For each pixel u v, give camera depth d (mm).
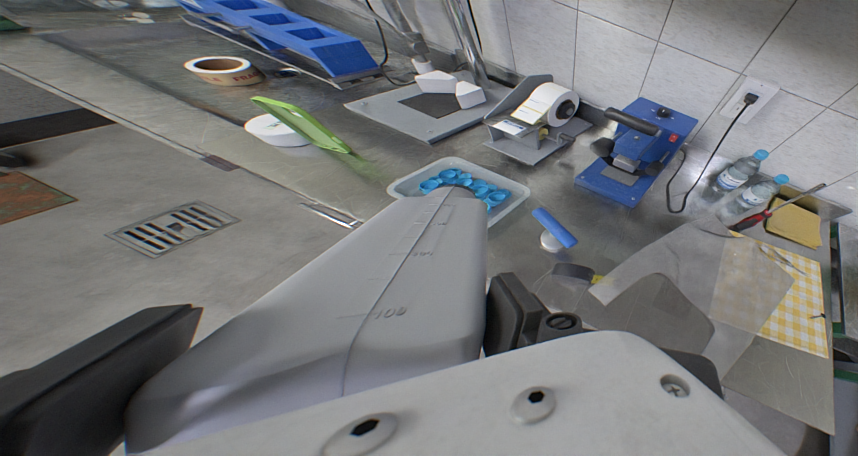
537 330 80
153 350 53
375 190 512
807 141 618
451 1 559
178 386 52
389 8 660
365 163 545
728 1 455
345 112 619
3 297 789
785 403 439
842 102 519
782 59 496
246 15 649
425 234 136
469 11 626
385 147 582
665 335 464
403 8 750
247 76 700
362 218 472
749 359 472
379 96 658
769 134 641
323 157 531
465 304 87
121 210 994
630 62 621
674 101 665
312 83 770
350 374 66
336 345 66
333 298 80
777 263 629
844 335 544
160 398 50
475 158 622
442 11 706
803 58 482
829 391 468
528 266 486
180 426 52
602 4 537
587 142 757
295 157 517
